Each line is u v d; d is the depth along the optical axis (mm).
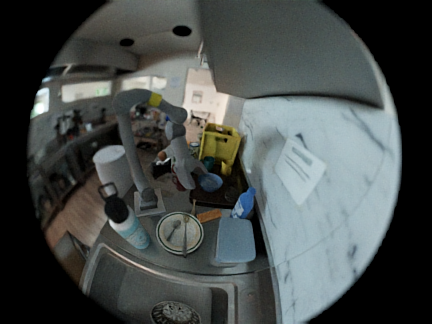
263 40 93
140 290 158
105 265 122
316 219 155
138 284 187
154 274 189
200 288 278
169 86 1903
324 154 177
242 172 743
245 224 367
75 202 603
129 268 248
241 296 148
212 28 88
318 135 200
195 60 1642
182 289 253
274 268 194
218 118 7239
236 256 248
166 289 227
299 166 268
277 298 84
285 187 316
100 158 770
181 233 358
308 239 149
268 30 64
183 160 400
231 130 1161
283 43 79
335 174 136
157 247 286
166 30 729
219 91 919
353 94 58
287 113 351
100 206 872
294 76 171
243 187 665
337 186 123
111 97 1730
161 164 712
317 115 200
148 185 384
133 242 214
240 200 425
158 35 820
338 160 131
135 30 497
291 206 262
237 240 303
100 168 739
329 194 141
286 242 218
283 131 376
